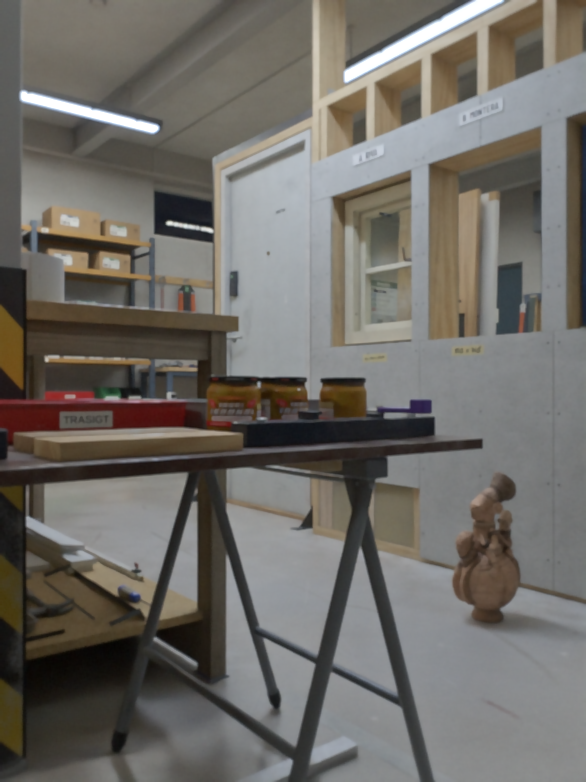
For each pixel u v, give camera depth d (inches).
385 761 51.56
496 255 190.53
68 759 51.80
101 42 181.67
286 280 154.73
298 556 115.35
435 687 64.44
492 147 103.04
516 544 97.39
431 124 109.78
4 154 49.82
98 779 49.14
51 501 172.34
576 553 90.28
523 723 57.47
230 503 169.24
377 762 51.42
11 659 49.84
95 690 63.73
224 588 66.59
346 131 133.88
